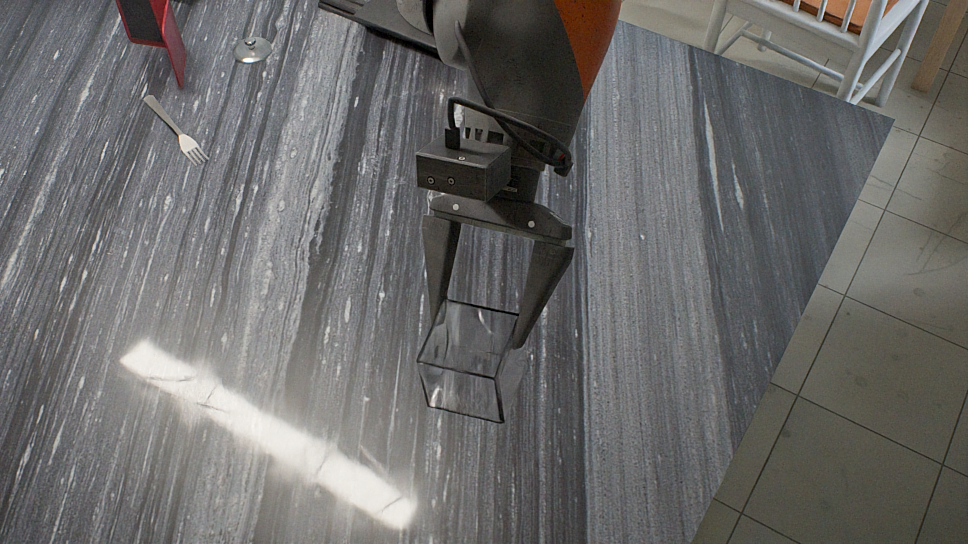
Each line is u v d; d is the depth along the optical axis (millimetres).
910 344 2193
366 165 1460
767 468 1997
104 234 1374
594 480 1133
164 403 1199
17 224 1386
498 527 1096
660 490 1125
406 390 1211
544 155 829
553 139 773
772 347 1251
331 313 1286
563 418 1185
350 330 1269
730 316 1283
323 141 1494
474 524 1099
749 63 2820
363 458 1151
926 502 1947
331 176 1446
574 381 1219
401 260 1343
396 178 1443
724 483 1976
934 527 1913
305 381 1219
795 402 2097
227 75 1593
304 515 1105
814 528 1914
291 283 1318
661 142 1492
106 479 1133
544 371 1229
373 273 1329
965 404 2092
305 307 1292
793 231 1377
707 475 1137
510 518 1103
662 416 1187
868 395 2108
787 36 2284
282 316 1283
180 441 1165
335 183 1437
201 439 1167
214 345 1254
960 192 2494
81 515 1104
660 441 1165
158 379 1221
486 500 1117
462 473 1139
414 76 1590
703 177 1444
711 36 2412
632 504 1114
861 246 2377
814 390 2116
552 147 840
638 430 1175
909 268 2333
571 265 1338
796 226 1383
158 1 1559
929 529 1911
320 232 1376
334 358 1241
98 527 1095
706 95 1561
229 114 1533
